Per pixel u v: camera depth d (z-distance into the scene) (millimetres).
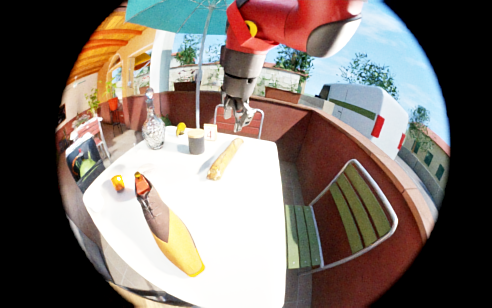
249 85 234
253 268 179
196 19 938
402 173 283
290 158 1904
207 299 89
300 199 1275
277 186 427
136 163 379
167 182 350
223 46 190
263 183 432
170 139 604
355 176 448
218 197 349
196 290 103
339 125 836
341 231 514
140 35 932
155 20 523
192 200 318
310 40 84
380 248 178
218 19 1047
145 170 344
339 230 536
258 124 1118
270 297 111
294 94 1472
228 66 195
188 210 285
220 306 79
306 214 629
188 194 333
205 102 1644
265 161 558
